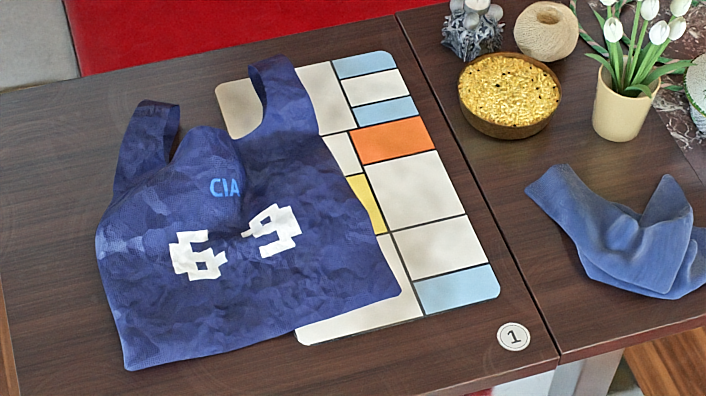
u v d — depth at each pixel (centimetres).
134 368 144.5
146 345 145.3
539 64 174.9
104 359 147.4
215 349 147.6
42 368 146.4
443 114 174.2
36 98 174.0
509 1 188.7
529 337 150.4
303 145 168.3
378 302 153.0
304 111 168.5
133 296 150.2
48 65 302.4
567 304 153.6
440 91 176.3
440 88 176.7
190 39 229.4
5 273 154.9
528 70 173.3
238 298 152.6
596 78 178.6
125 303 149.1
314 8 235.7
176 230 155.9
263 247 155.5
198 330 148.0
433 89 176.6
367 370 147.1
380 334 150.4
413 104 174.2
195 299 151.0
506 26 185.1
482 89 170.1
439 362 148.0
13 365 265.9
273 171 164.0
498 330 151.0
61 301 152.5
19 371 146.1
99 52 227.1
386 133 170.7
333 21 233.3
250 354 148.2
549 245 159.4
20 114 172.0
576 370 226.8
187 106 173.5
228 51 180.6
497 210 162.8
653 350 271.4
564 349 149.5
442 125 172.2
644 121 173.5
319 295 152.0
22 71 301.2
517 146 170.0
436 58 180.5
